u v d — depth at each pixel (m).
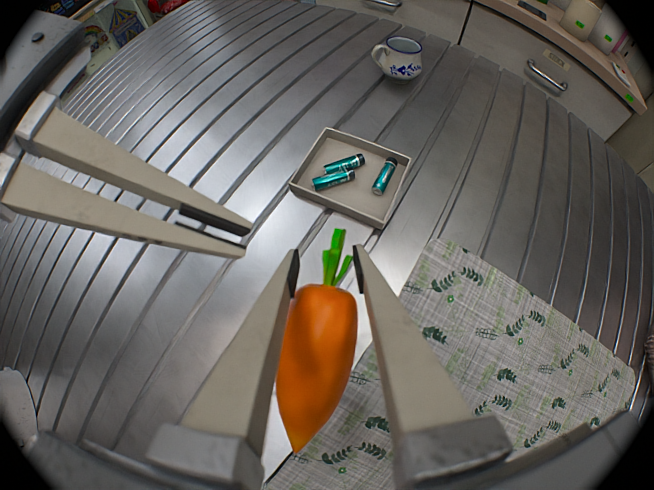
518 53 0.387
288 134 0.334
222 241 0.101
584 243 0.258
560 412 0.188
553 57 0.330
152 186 0.086
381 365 0.072
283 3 0.513
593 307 0.227
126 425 0.220
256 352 0.071
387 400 0.061
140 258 0.296
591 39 0.277
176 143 0.346
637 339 0.195
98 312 0.263
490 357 0.225
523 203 0.284
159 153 0.342
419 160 0.324
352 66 0.391
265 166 0.318
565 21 0.269
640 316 0.206
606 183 0.289
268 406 0.064
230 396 0.055
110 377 0.244
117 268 0.282
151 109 0.386
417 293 0.255
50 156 0.065
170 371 0.238
